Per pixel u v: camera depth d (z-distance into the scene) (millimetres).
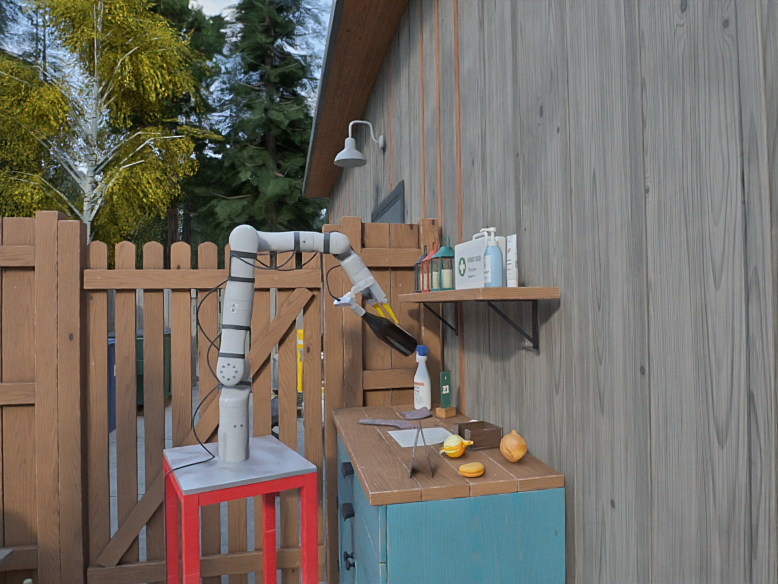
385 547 1316
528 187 1698
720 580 942
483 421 1802
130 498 2278
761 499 853
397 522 1313
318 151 6502
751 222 871
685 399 1032
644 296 1141
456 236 2414
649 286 1135
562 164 1476
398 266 2521
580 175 1397
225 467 1558
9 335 2194
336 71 4265
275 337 2397
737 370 909
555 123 1523
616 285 1249
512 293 1421
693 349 1011
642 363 1148
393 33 3671
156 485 2273
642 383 1149
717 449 952
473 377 2211
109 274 2252
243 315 1624
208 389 2360
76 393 2203
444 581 1335
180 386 2335
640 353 1155
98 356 2266
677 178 1048
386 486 1345
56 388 2187
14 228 2208
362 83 4508
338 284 2452
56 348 2191
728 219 926
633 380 1189
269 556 1897
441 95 2621
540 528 1395
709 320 971
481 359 2119
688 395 1024
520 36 1739
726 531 930
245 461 1618
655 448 1117
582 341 1396
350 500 1899
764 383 849
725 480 934
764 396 849
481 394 2122
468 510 1353
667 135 1074
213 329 2371
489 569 1361
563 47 1460
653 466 1123
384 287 2545
